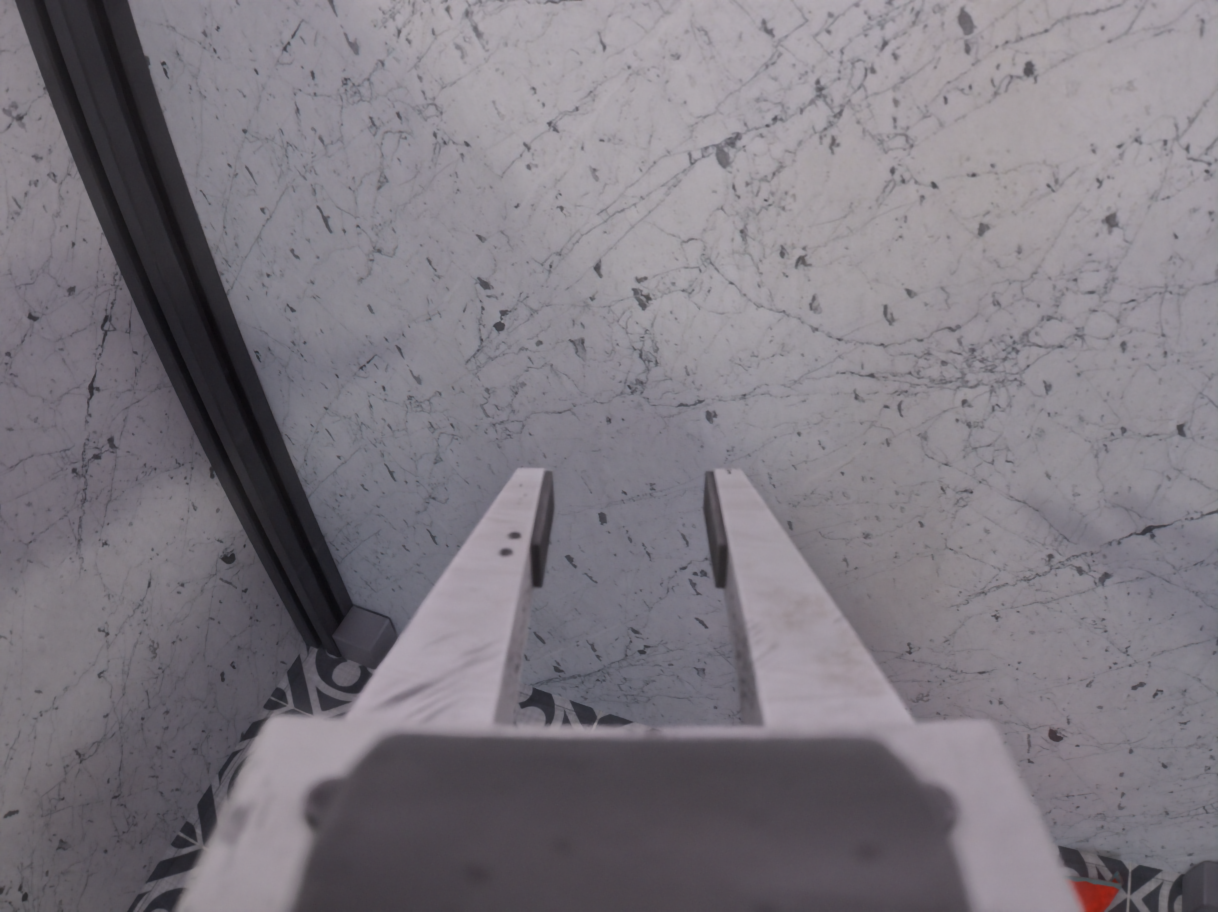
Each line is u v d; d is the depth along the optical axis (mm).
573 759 57
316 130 380
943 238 304
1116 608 395
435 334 447
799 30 272
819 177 307
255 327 504
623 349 404
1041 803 545
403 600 682
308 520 633
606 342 405
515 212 372
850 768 54
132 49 374
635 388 419
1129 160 256
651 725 670
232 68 371
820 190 311
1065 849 575
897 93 274
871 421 377
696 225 342
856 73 275
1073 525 371
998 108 263
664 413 423
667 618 551
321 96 365
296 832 72
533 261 388
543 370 435
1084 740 478
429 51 330
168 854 594
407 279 426
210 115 397
